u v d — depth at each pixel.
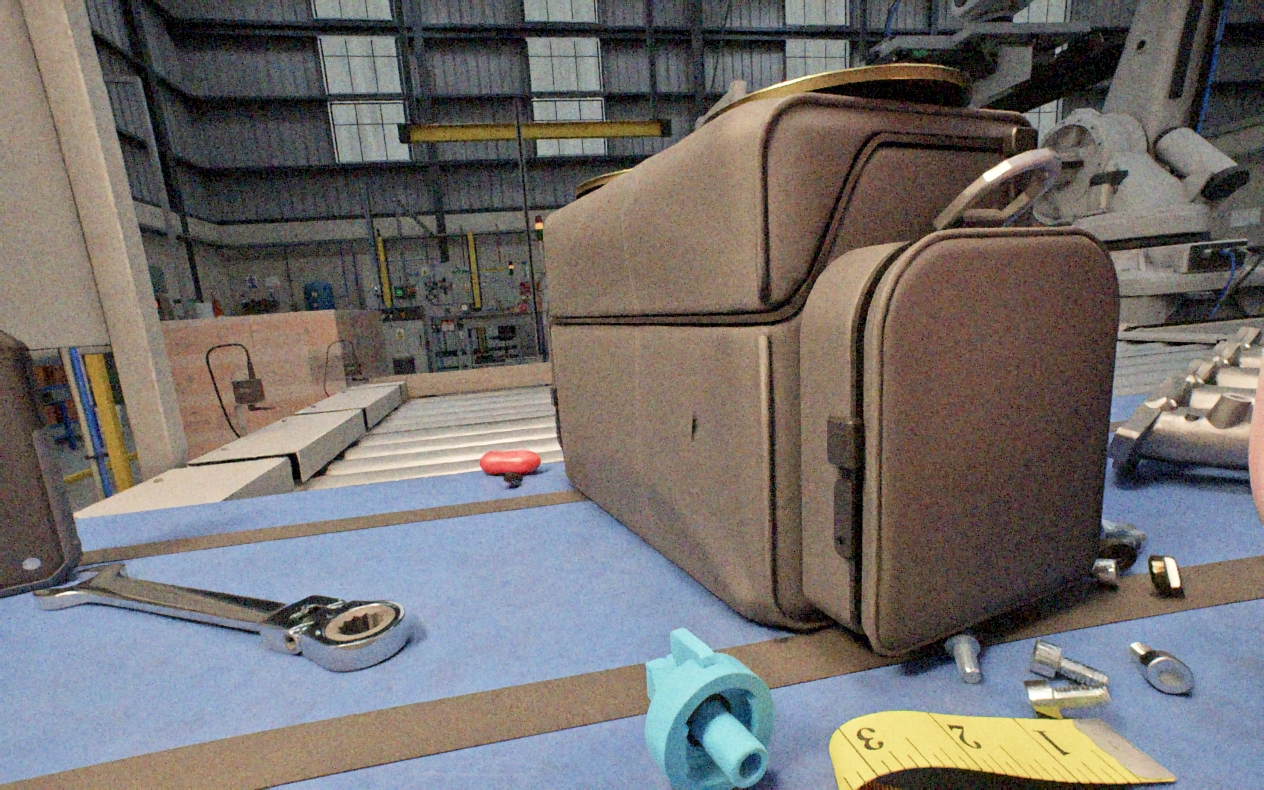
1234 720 0.156
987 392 0.169
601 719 0.170
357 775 0.157
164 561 0.317
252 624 0.229
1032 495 0.185
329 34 12.464
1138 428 0.312
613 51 13.672
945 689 0.173
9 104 0.775
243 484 0.794
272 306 13.087
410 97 5.319
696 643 0.141
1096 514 0.203
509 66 13.321
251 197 12.822
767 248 0.178
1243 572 0.227
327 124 12.876
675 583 0.251
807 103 0.174
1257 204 10.598
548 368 2.070
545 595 0.249
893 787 0.139
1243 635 0.190
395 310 7.478
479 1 12.986
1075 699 0.153
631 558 0.279
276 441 1.084
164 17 11.848
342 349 3.393
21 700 0.204
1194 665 0.177
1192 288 3.173
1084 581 0.228
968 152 0.201
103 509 0.725
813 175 0.175
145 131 4.341
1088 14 15.702
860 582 0.173
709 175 0.187
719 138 0.181
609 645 0.208
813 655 0.193
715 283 0.193
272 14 12.352
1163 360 1.738
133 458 4.313
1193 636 0.190
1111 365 0.194
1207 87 3.531
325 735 0.172
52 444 0.294
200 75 12.279
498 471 0.434
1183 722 0.155
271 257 12.916
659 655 0.200
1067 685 0.171
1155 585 0.212
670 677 0.137
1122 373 1.573
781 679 0.182
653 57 5.645
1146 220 3.408
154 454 0.938
